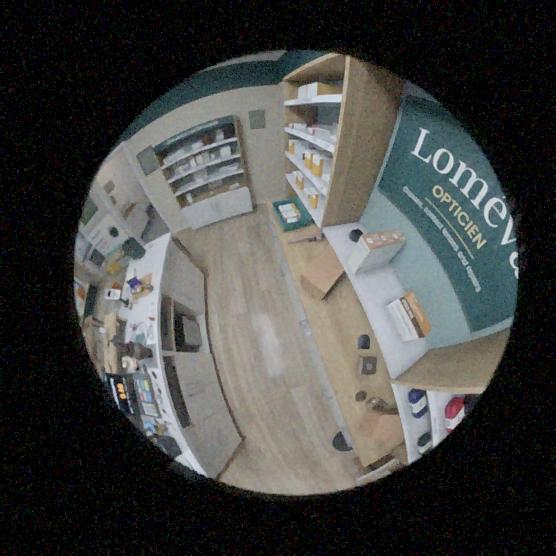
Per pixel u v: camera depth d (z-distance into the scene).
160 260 0.888
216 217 2.191
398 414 0.358
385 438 0.290
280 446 0.831
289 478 0.499
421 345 0.423
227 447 0.546
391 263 0.605
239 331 1.519
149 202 2.771
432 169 0.234
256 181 2.187
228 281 1.820
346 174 0.466
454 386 0.126
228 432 0.724
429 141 0.185
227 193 1.899
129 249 0.753
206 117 0.933
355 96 0.187
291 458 0.726
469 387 0.081
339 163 0.417
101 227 0.983
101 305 1.317
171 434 0.270
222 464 0.325
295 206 1.187
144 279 0.791
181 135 0.869
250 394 1.172
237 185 1.913
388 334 0.460
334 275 0.714
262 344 1.463
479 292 0.183
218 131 1.194
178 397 0.529
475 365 0.113
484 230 0.142
